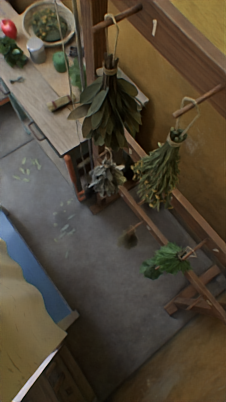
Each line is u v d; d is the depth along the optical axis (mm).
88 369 1627
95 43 637
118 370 1631
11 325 573
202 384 1023
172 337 1688
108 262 1826
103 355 1653
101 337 1683
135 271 1814
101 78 514
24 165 2031
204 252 1872
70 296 1750
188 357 1288
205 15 816
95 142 603
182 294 1742
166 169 491
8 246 1606
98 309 1732
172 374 1253
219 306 980
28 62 1335
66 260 1821
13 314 610
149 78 1215
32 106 1256
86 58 706
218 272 1794
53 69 1327
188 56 387
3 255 929
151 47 1084
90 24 594
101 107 530
